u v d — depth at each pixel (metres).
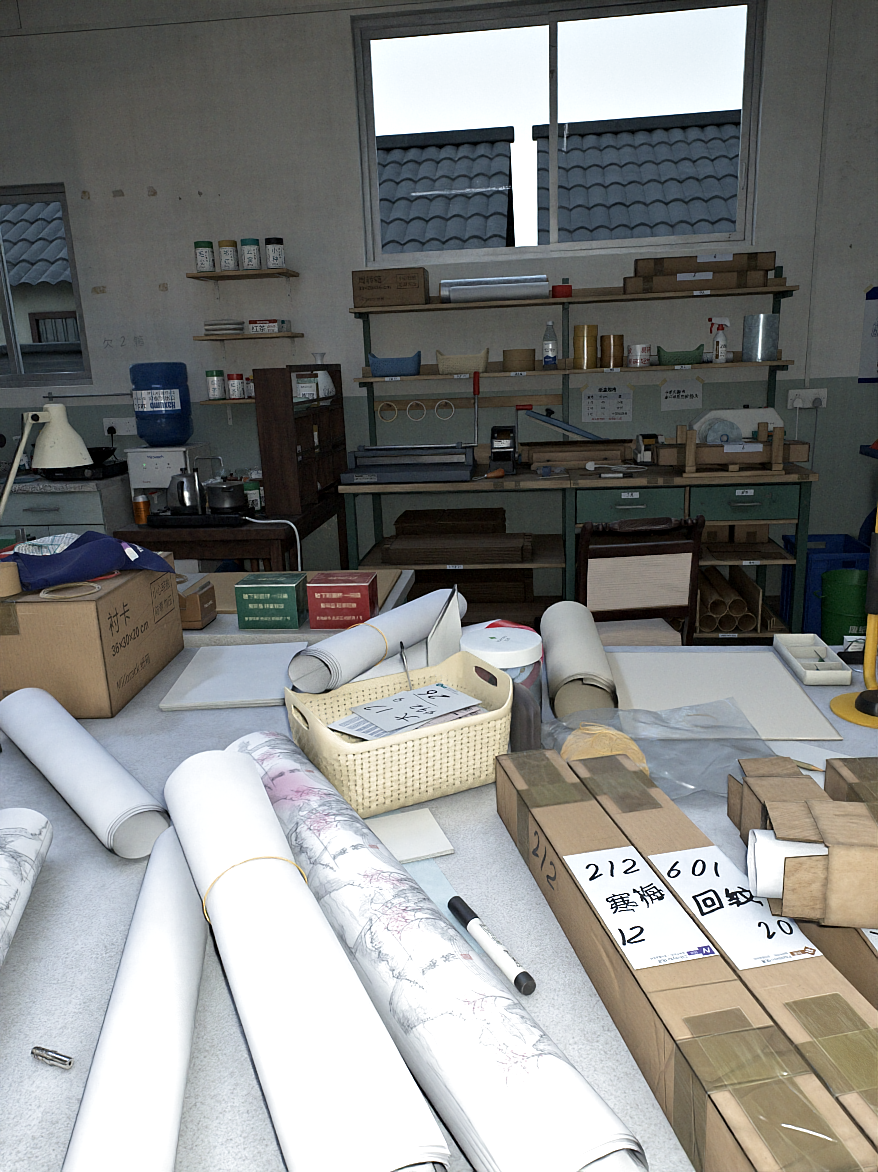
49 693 1.384
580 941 0.795
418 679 1.272
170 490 3.381
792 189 3.933
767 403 4.137
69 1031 0.748
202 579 2.217
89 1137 0.575
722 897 0.766
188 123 4.133
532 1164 0.532
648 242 4.111
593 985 0.772
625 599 2.584
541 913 0.877
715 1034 0.615
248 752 1.058
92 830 1.019
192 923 0.800
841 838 0.712
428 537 4.055
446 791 1.112
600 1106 0.567
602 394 4.243
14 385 4.605
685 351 3.919
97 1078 0.626
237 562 4.471
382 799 1.068
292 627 1.788
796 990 0.654
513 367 4.023
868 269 3.983
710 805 1.072
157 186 4.220
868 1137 0.534
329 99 4.041
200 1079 0.691
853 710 1.322
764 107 3.863
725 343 3.914
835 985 0.658
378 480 3.756
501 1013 0.635
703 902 0.760
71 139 4.208
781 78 3.829
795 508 3.601
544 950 0.823
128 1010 0.683
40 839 0.959
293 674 1.182
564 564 3.768
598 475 3.690
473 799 1.109
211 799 0.873
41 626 1.381
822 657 1.554
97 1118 0.588
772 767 0.997
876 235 3.944
